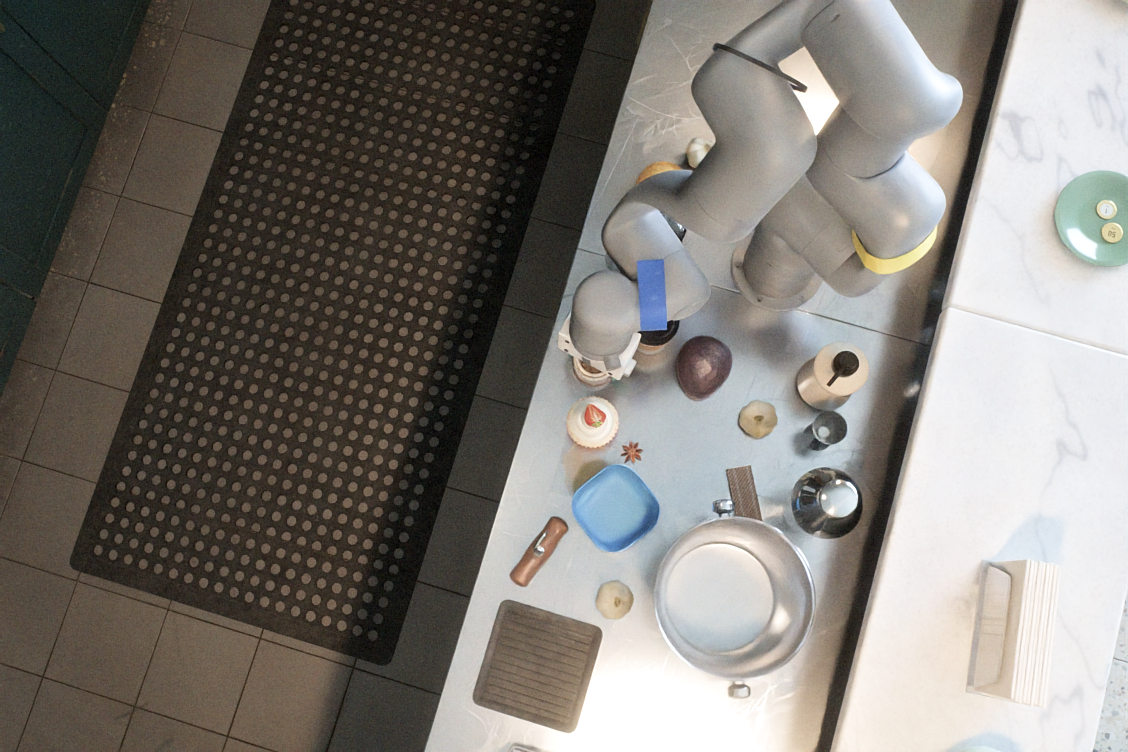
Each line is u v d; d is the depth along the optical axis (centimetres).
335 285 263.3
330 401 258.8
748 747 157.6
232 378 260.5
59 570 255.3
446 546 253.1
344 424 257.8
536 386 167.1
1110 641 139.0
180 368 262.1
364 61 272.7
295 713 248.2
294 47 274.4
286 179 268.1
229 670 250.3
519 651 160.2
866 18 110.9
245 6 276.6
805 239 139.2
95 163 271.2
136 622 252.7
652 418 165.7
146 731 248.7
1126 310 145.8
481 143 268.6
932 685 138.9
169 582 253.1
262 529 254.5
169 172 270.2
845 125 123.3
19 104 228.4
